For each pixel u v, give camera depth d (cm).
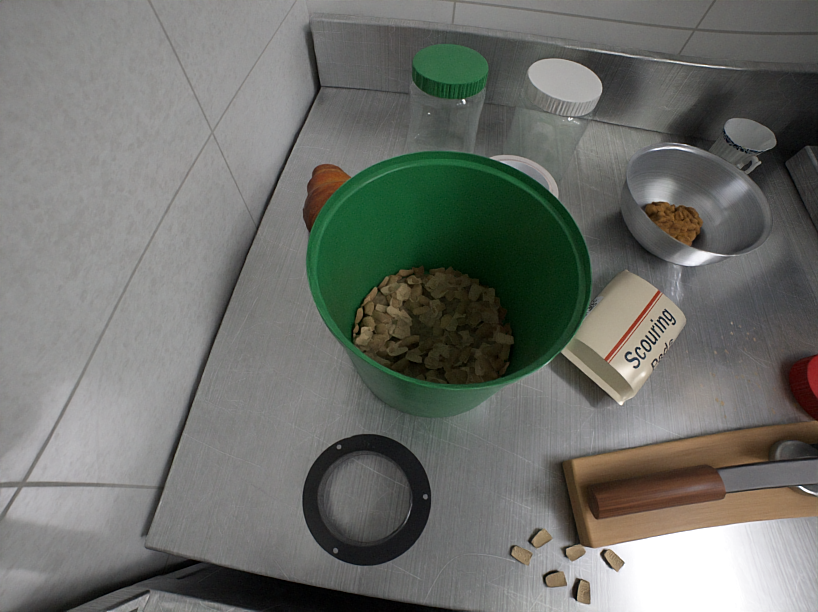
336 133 51.0
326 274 27.8
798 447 30.7
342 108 53.5
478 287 38.7
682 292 41.1
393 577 28.9
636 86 48.1
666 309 35.7
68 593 24.7
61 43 19.3
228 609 27.6
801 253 44.0
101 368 25.0
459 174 30.0
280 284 40.5
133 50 23.5
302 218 44.4
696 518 28.7
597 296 37.8
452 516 31.0
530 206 28.9
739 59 46.4
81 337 23.1
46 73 18.7
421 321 38.0
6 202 17.8
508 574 29.1
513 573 29.1
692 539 30.2
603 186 47.9
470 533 30.5
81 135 21.0
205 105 31.9
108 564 27.8
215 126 34.1
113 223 24.4
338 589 28.5
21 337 19.3
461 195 31.8
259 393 35.3
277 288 40.3
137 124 24.9
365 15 48.9
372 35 47.9
